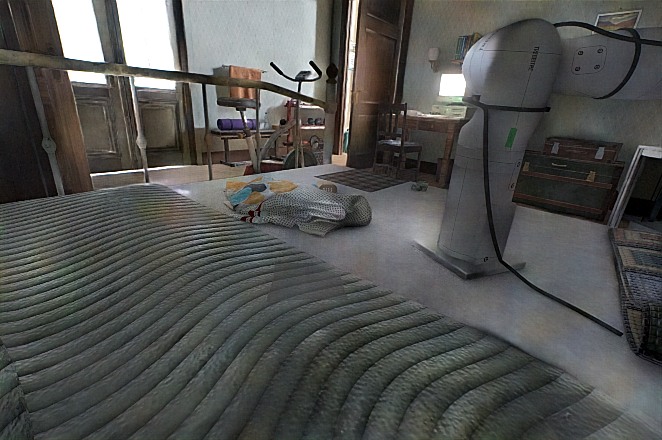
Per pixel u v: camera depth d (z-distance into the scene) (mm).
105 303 325
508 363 280
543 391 255
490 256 490
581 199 2855
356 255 510
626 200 2041
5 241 435
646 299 406
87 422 210
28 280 354
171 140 3681
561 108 3287
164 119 3566
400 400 239
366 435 213
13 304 314
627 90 447
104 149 3231
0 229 469
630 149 3018
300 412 226
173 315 314
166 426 210
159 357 263
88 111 3058
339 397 239
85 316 305
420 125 3680
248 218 609
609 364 321
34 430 201
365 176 1069
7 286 340
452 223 494
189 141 3833
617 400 255
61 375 242
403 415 228
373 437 212
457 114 3523
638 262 512
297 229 601
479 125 429
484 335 313
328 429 216
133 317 307
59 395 226
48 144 664
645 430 233
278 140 4770
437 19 3900
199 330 297
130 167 3444
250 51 4058
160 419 214
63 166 2001
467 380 259
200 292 353
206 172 3642
